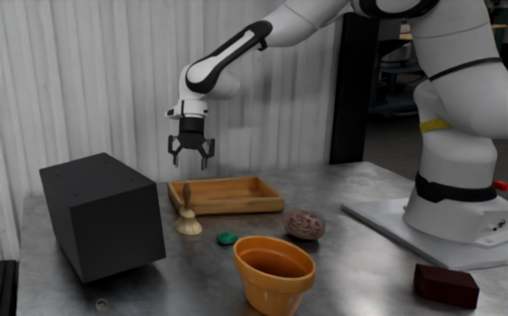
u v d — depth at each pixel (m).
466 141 0.847
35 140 1.406
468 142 0.845
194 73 1.027
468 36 0.767
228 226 1.067
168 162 1.388
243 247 0.832
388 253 0.885
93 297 0.893
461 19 0.765
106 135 1.370
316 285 0.826
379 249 0.901
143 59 1.283
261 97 1.290
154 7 1.232
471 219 0.847
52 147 1.409
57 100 1.332
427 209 0.905
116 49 1.279
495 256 0.811
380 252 0.891
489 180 0.831
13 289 1.346
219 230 1.057
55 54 1.285
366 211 1.017
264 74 1.266
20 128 1.392
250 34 0.945
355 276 0.835
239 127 1.327
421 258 0.858
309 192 1.166
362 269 0.851
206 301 0.828
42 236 1.174
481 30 0.760
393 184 1.142
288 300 0.730
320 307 0.772
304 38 0.923
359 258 0.882
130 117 1.329
